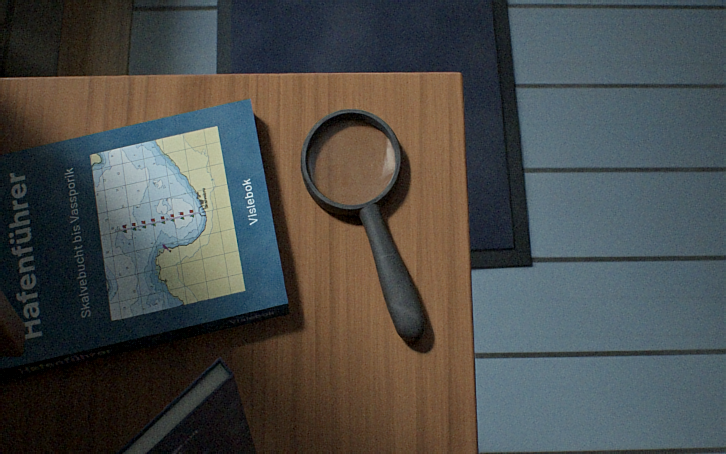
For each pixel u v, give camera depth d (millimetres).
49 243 968
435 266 987
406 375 954
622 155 1983
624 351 1865
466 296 977
